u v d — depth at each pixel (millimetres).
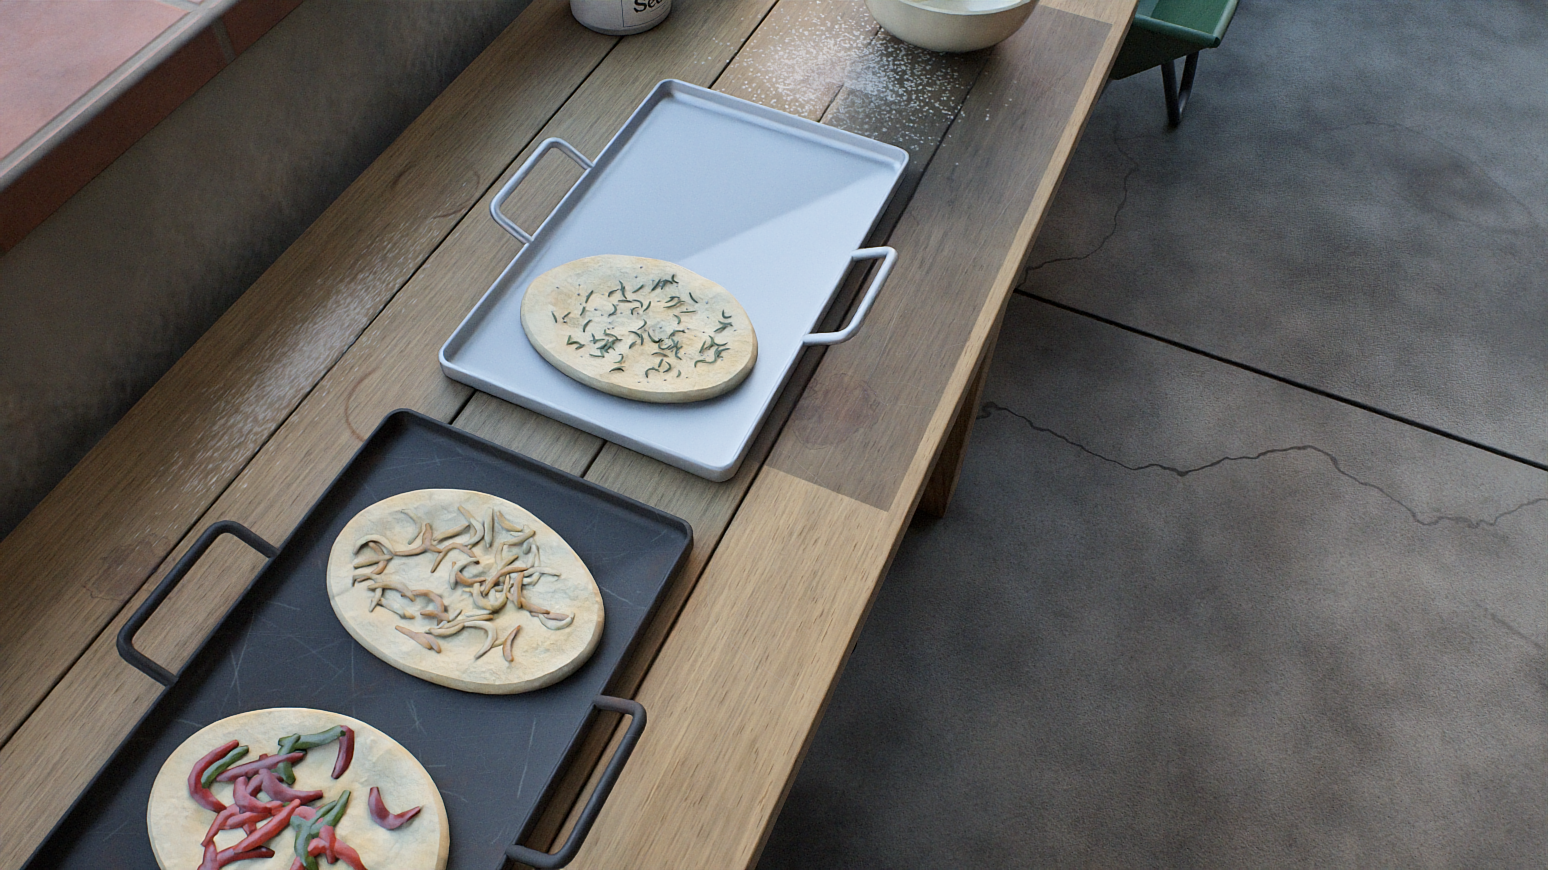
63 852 600
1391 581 1668
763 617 697
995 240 891
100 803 615
